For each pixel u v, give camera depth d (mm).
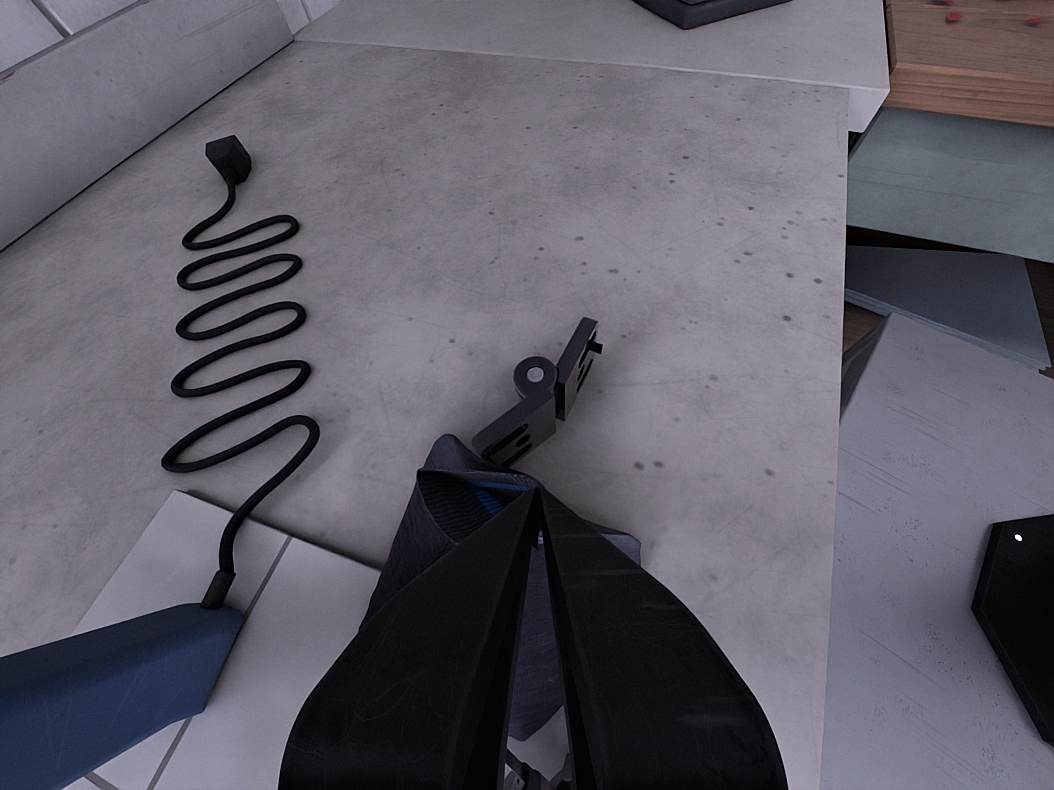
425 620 57
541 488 113
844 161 276
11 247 311
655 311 224
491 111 348
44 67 299
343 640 152
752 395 194
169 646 125
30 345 254
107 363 240
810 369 198
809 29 378
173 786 133
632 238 255
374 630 55
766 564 158
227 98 409
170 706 126
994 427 361
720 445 183
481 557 75
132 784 134
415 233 275
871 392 388
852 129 348
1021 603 286
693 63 362
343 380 219
